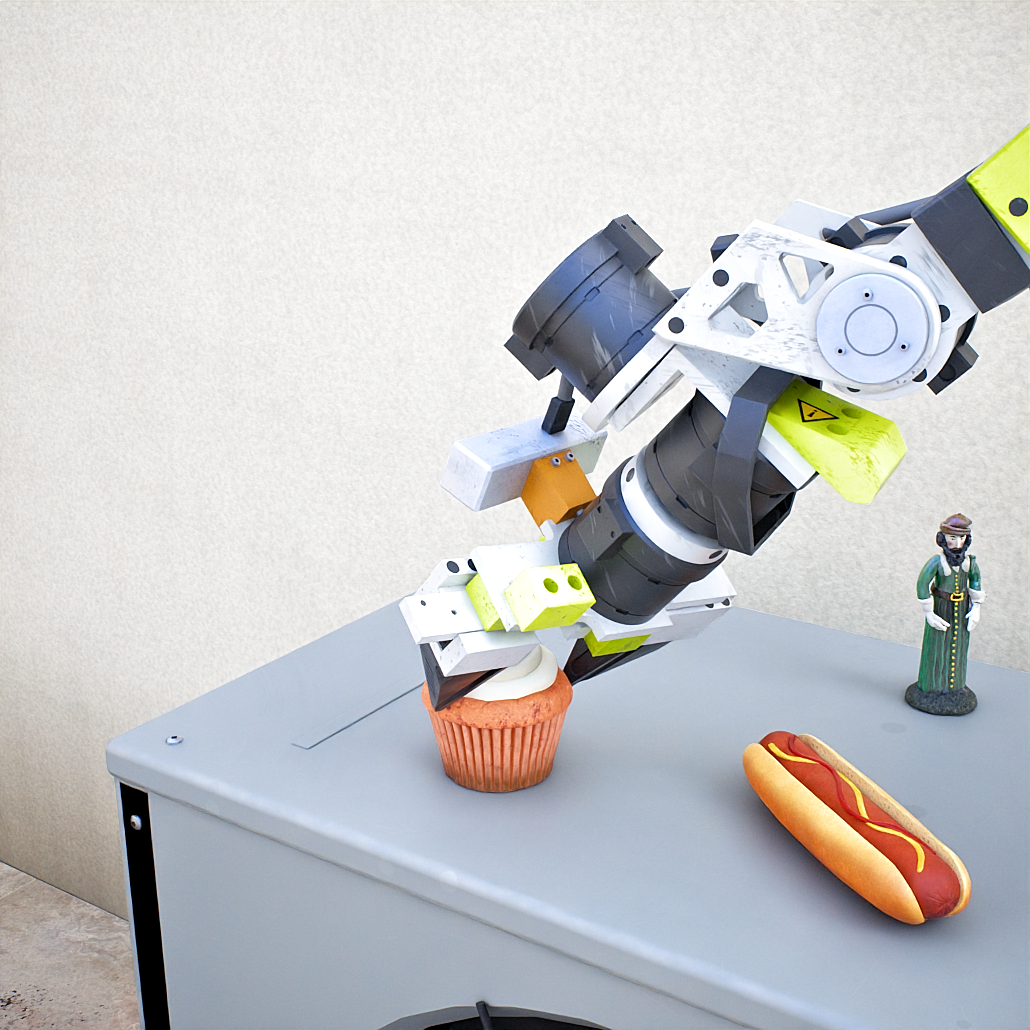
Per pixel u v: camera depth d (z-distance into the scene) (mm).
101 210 1442
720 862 683
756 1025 598
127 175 1408
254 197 1323
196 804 771
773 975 603
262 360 1371
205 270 1382
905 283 550
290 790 751
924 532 1044
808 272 634
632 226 627
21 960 1665
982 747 786
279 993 779
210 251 1372
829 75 997
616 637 677
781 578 1119
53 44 1419
